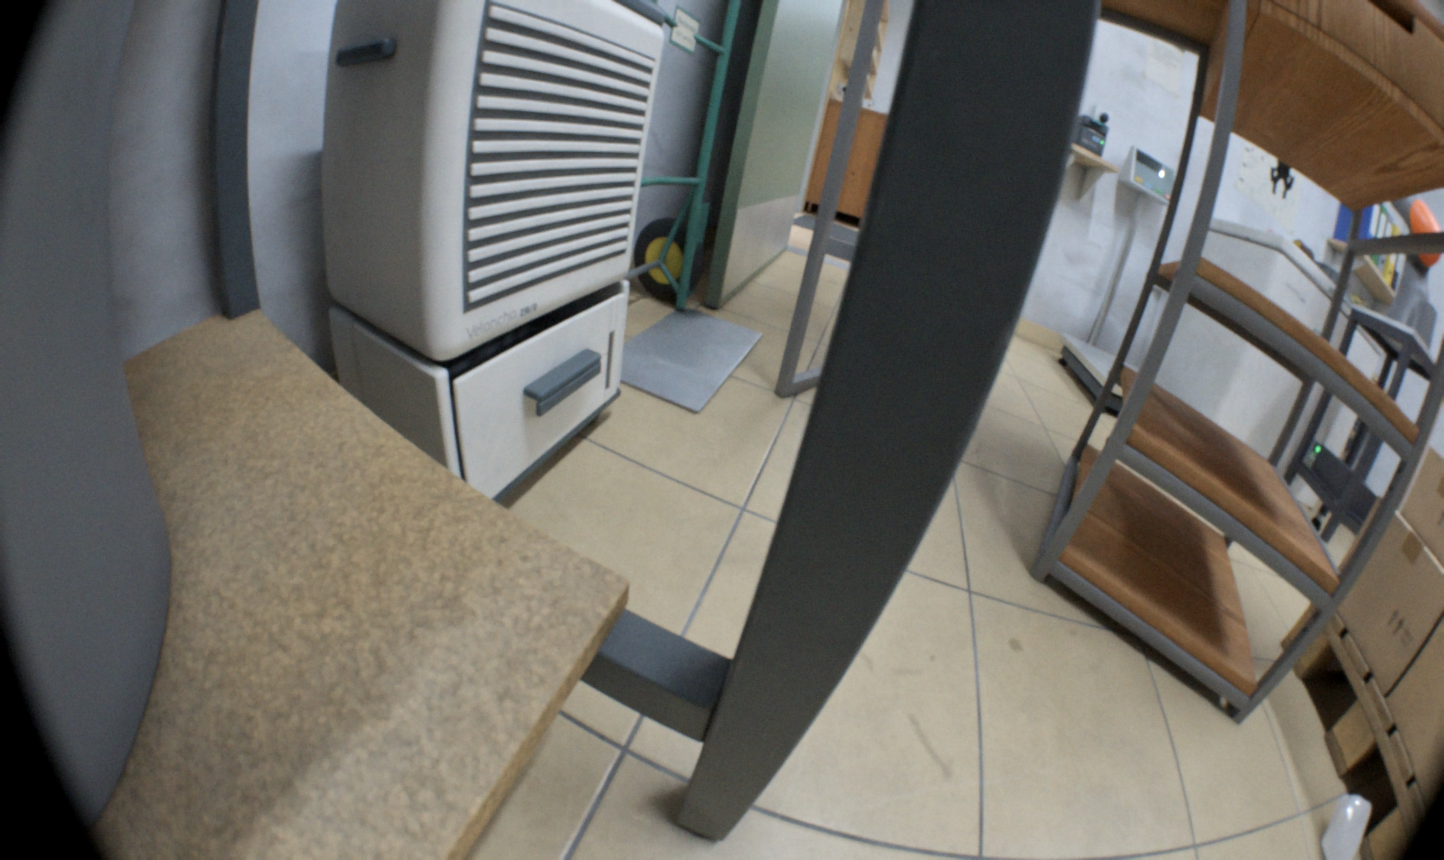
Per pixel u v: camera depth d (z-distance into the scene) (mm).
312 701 100
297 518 160
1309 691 307
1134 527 620
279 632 112
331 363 463
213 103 180
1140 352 1722
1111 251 1638
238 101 202
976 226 84
